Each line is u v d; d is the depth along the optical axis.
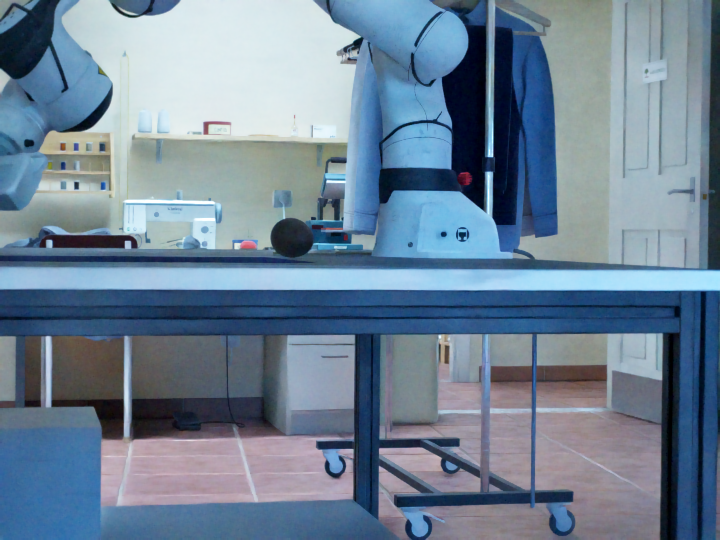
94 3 6.642
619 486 5.048
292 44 6.840
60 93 2.039
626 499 4.798
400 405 6.616
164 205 6.273
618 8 7.124
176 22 6.723
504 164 4.189
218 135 6.605
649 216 6.795
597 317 1.688
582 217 8.701
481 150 4.211
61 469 2.718
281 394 6.355
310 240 2.229
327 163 6.420
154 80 6.707
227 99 6.781
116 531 3.005
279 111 6.834
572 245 8.692
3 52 2.005
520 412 7.123
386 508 4.600
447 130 2.401
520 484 5.068
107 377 6.691
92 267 1.564
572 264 1.973
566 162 8.672
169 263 1.780
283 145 6.841
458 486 5.013
